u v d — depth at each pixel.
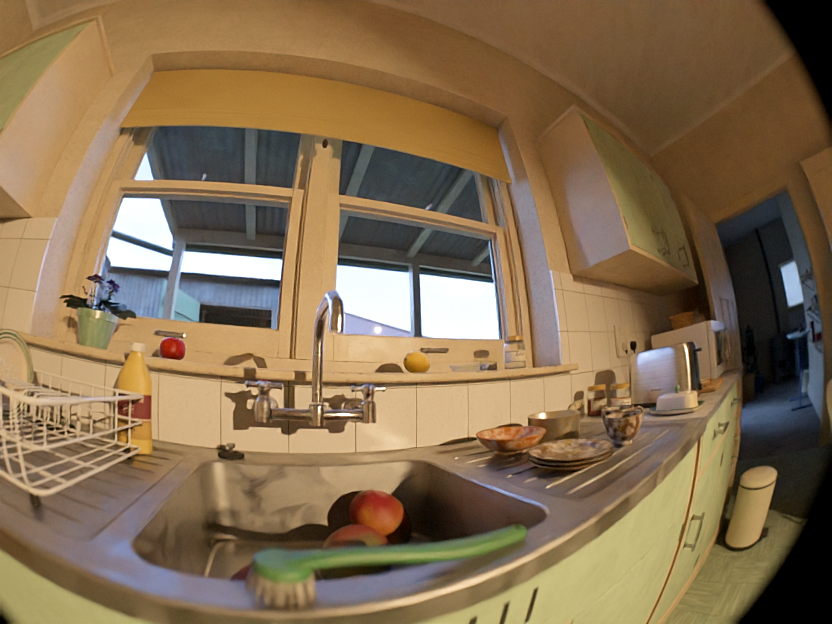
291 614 0.120
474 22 1.359
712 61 0.766
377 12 1.205
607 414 0.543
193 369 0.552
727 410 0.502
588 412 0.812
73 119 0.563
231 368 0.578
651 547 0.252
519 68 1.476
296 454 0.599
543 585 0.188
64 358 0.473
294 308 0.859
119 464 0.327
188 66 0.875
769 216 2.017
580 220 0.983
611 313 1.063
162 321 0.731
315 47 0.972
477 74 1.251
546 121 1.335
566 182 1.043
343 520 0.505
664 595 0.239
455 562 0.190
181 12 0.852
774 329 2.110
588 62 1.421
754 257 2.697
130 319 0.699
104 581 0.082
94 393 0.487
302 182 1.015
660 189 1.138
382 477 0.558
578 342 0.947
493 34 1.423
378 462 0.569
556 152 1.083
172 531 0.247
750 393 1.865
